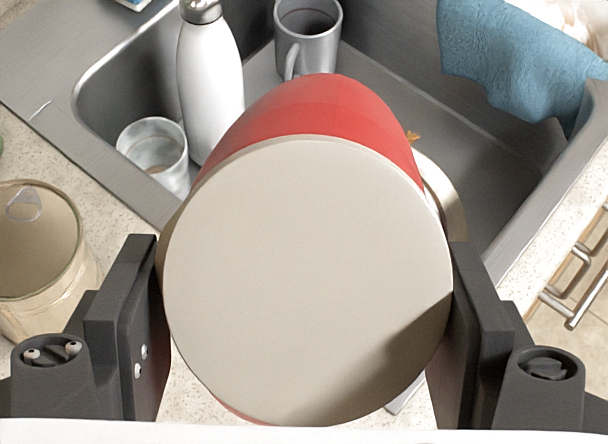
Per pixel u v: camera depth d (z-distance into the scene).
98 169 0.745
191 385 0.651
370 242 0.142
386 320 0.143
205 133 0.889
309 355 0.143
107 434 0.091
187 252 0.141
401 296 0.143
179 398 0.645
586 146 0.769
